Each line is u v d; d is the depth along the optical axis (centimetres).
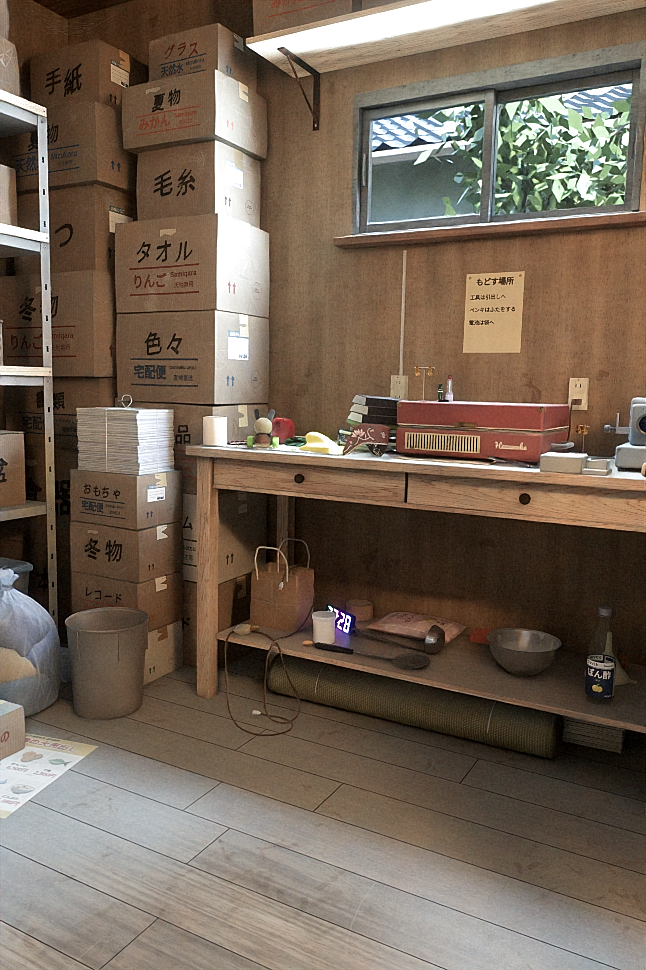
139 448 239.7
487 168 234.6
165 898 145.3
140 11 290.1
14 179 249.5
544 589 236.7
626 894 149.3
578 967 130.2
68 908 142.0
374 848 162.5
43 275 250.8
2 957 129.6
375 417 218.1
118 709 222.2
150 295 256.3
